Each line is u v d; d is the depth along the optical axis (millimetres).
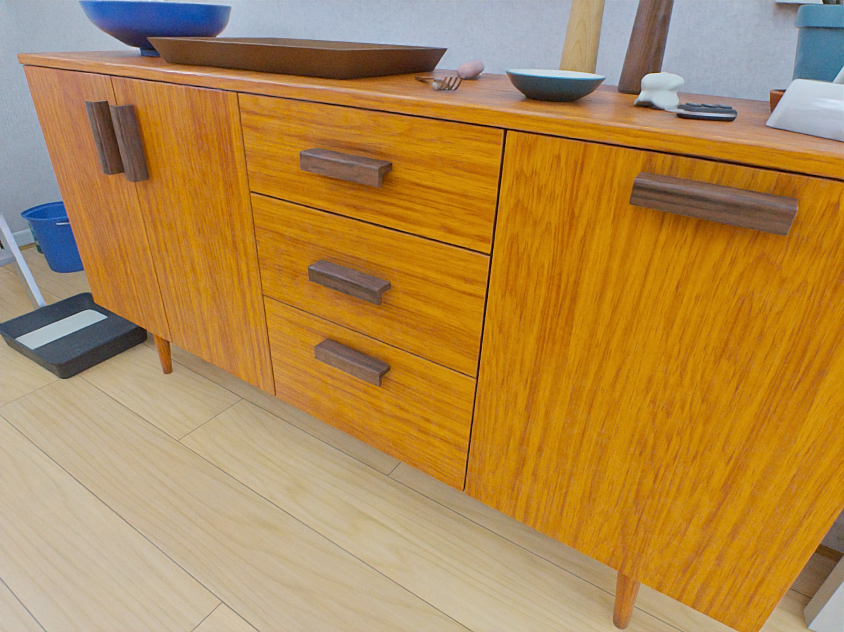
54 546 923
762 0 715
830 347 458
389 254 698
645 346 554
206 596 857
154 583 872
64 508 996
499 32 929
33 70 1010
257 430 1212
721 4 742
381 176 624
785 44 721
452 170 594
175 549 930
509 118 529
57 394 1292
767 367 494
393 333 756
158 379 1364
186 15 963
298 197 749
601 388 605
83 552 916
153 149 896
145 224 1012
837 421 479
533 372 649
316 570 908
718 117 518
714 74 781
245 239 857
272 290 873
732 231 463
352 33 1092
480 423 735
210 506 1017
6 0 1778
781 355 483
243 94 724
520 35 911
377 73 784
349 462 1136
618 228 519
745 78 762
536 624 839
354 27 1083
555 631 830
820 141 443
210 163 826
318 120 671
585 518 700
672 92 578
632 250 520
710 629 840
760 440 527
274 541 955
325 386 903
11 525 956
